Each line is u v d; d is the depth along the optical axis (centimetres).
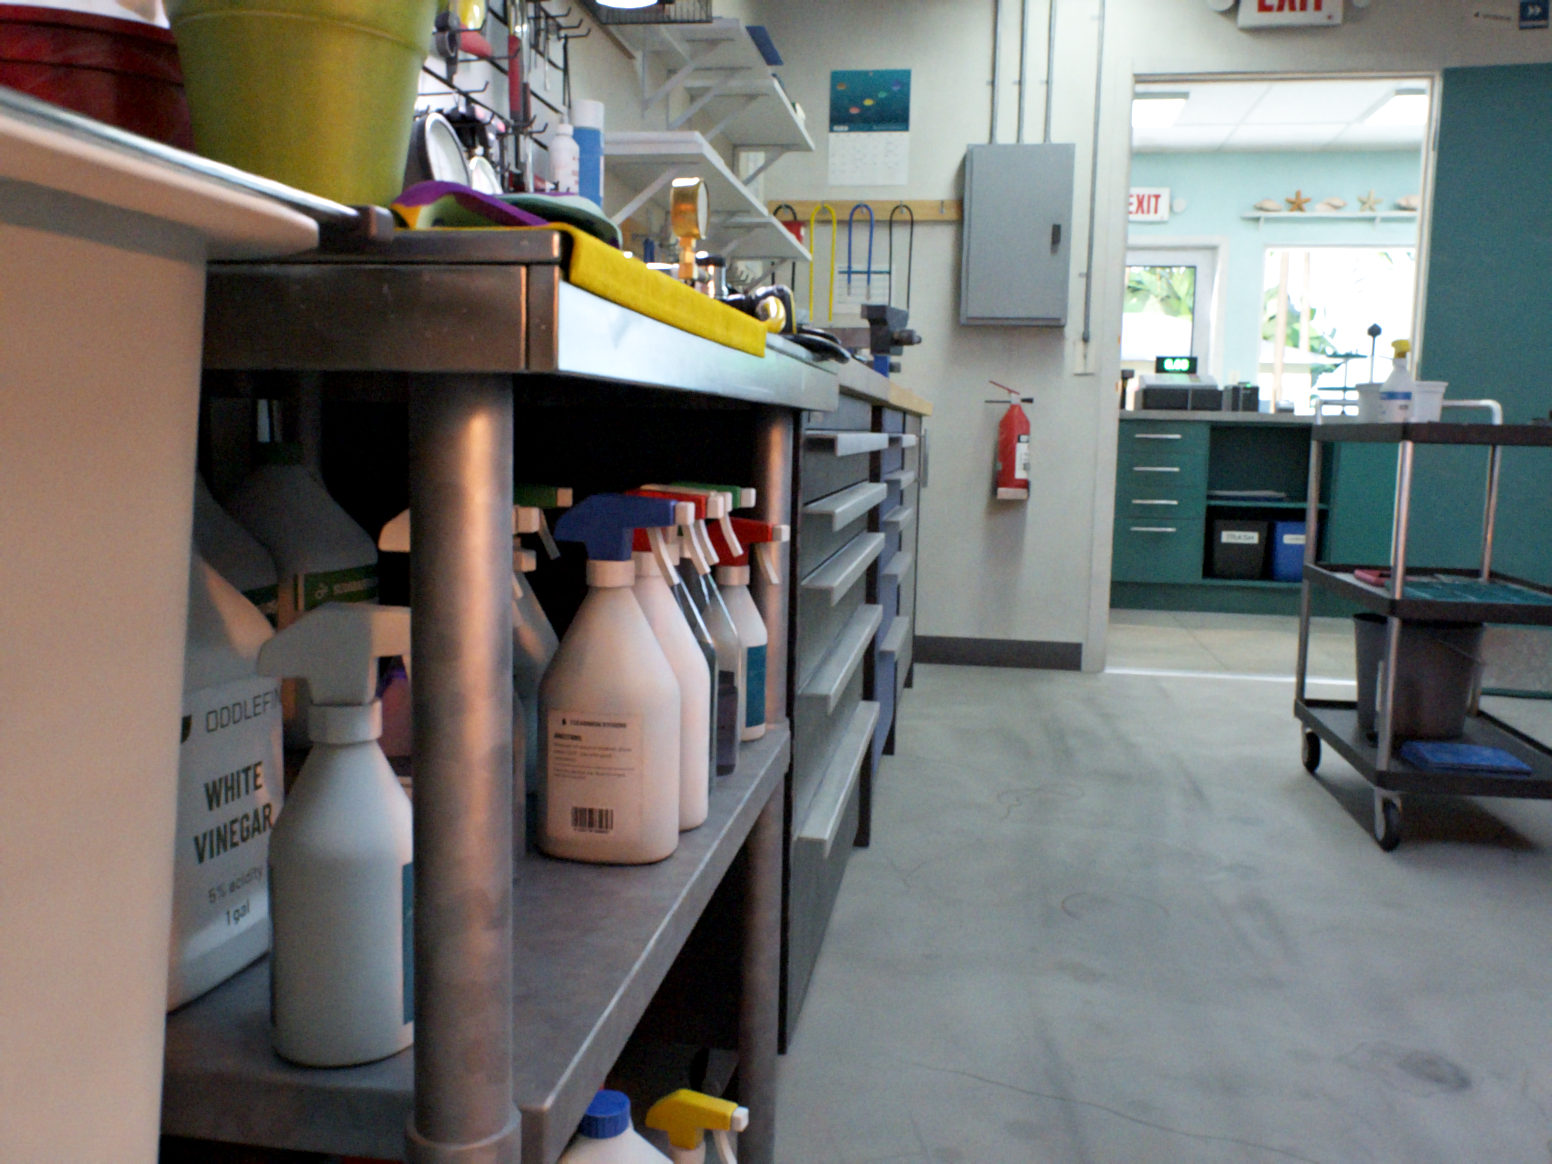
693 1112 122.5
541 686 92.8
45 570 33.0
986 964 210.0
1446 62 432.3
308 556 119.1
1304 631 338.7
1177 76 446.7
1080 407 463.0
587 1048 65.4
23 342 31.6
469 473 52.5
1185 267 850.9
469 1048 55.1
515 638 106.8
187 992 68.1
